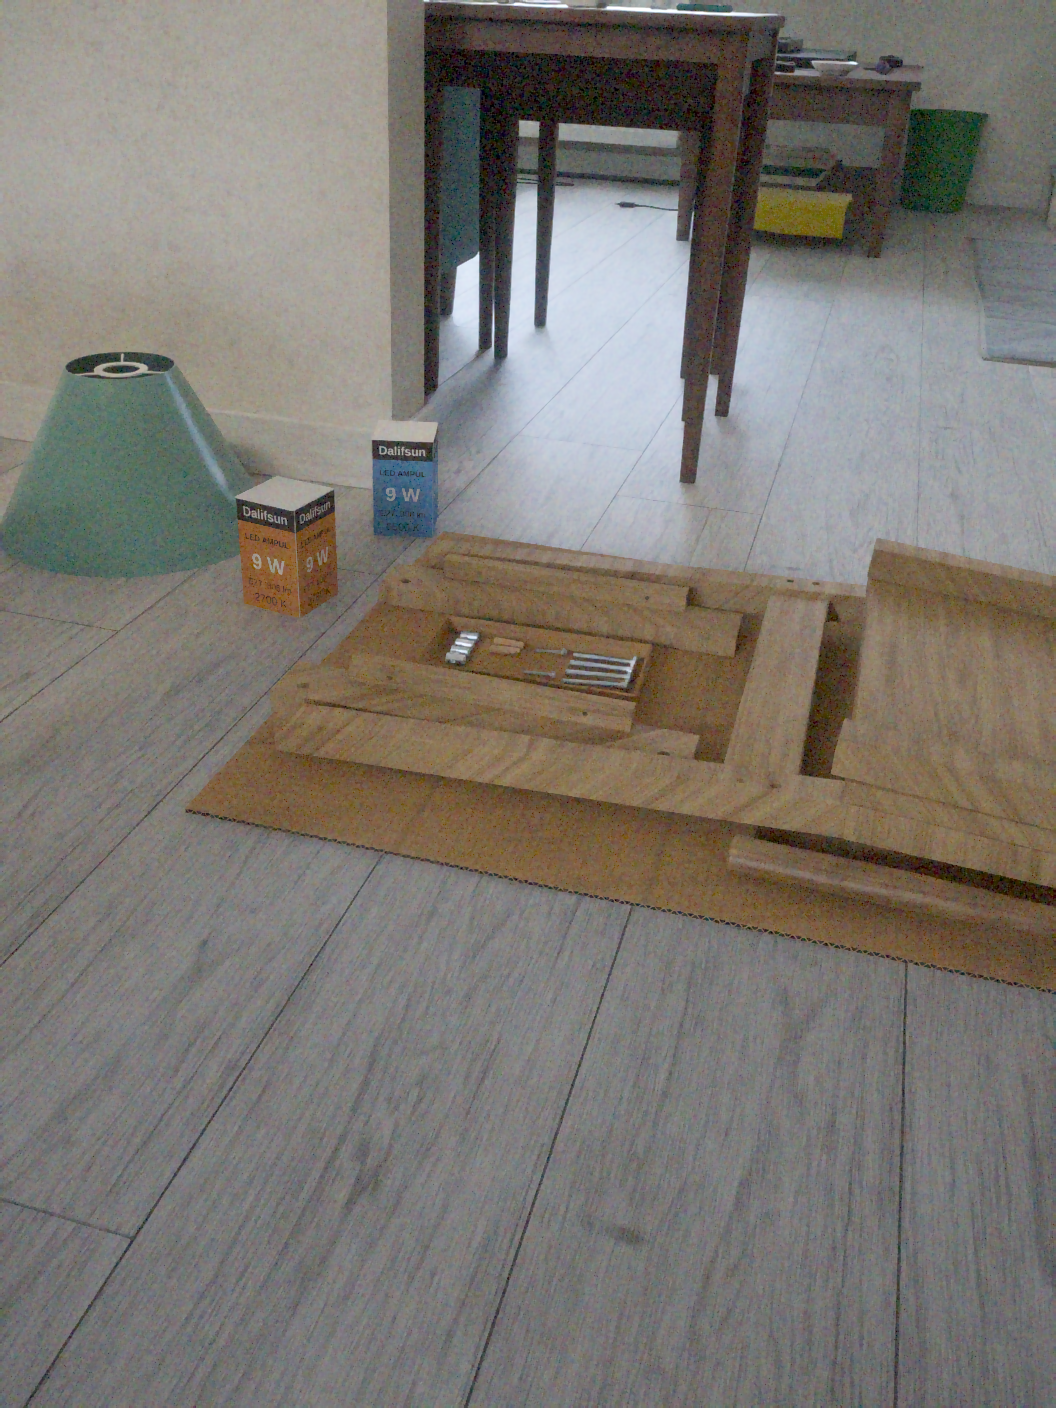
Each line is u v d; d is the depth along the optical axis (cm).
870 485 172.1
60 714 110.8
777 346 239.7
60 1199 67.0
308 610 130.4
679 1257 65.4
